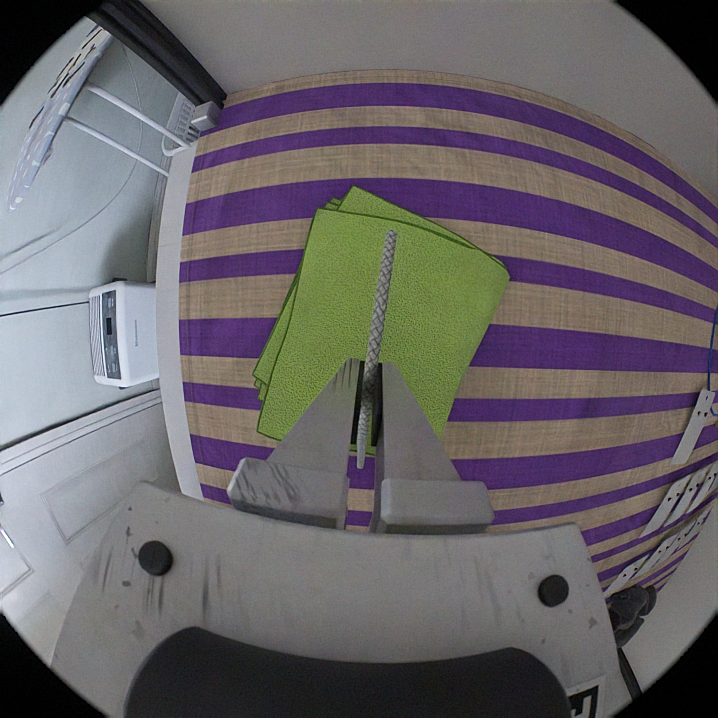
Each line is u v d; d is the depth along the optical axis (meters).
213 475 0.202
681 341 0.141
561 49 0.069
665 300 0.140
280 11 0.072
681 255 0.129
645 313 0.145
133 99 0.549
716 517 0.130
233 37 0.088
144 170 0.793
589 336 0.156
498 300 0.153
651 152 0.114
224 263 0.175
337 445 0.069
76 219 0.537
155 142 0.792
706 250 0.118
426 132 0.147
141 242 0.893
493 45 0.092
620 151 0.124
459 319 0.151
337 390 0.091
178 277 0.183
